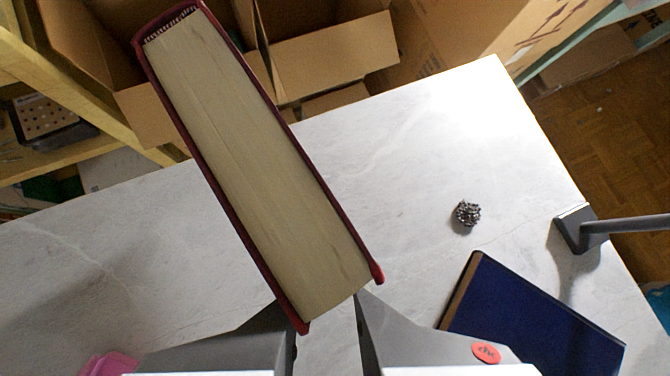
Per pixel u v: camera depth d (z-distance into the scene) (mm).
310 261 97
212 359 69
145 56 113
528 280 361
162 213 336
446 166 387
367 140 384
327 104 914
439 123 402
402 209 366
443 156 390
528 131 413
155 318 309
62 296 305
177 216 337
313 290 96
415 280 347
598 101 1445
